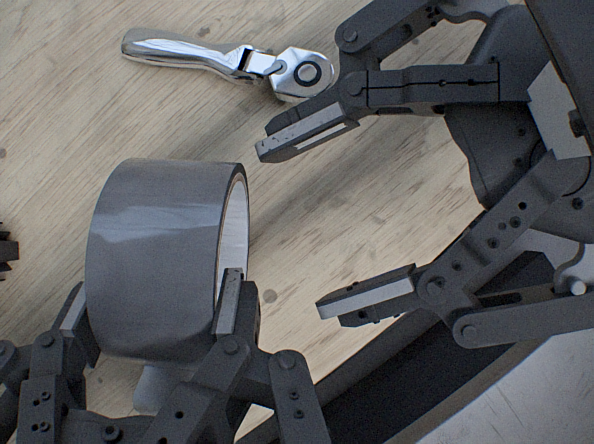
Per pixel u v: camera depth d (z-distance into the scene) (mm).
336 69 309
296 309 308
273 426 1056
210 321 154
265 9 314
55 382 122
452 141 302
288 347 308
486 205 141
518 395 459
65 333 149
